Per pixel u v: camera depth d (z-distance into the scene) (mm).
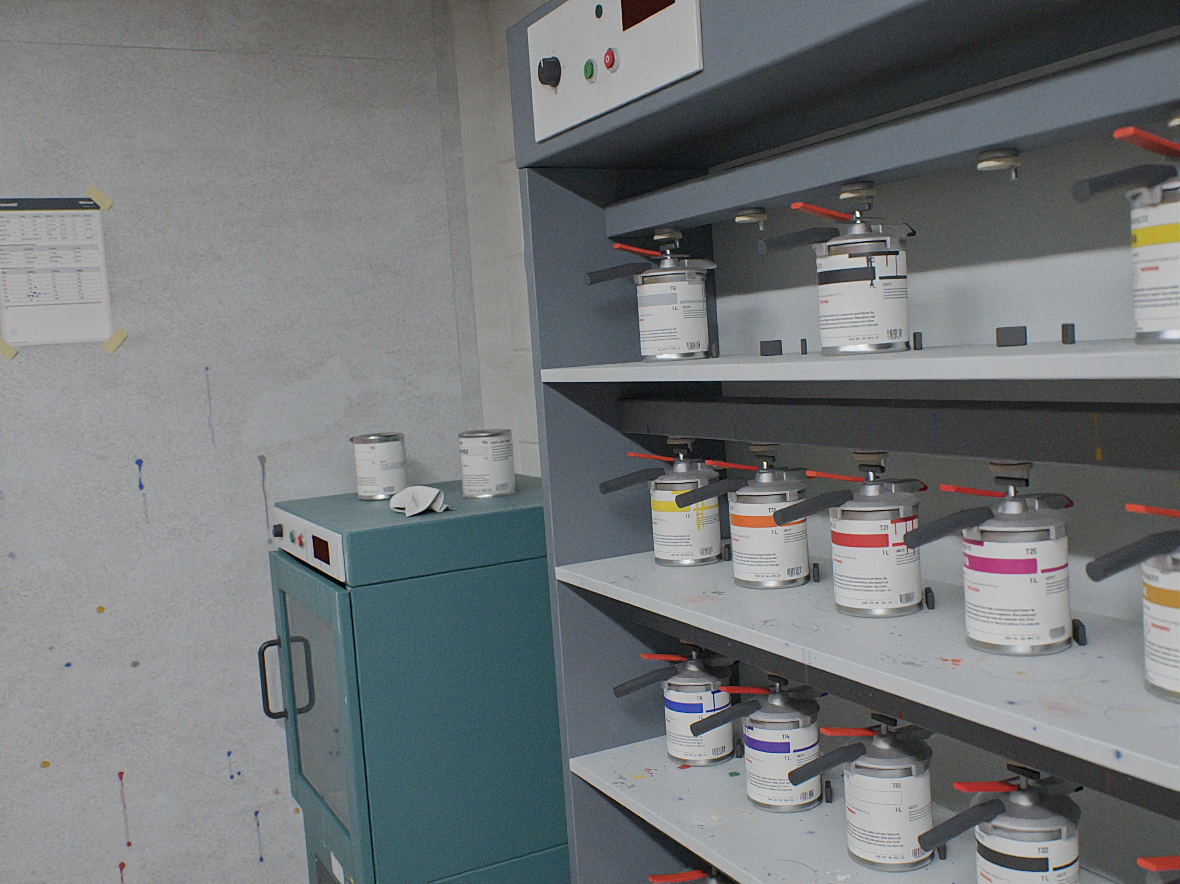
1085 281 1342
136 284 2477
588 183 1900
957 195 1503
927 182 1547
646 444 1970
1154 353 886
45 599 2424
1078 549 1389
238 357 2578
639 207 1812
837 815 1630
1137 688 1095
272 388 2614
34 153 2379
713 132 1656
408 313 2748
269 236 2597
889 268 1391
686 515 1815
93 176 2431
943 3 1063
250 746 2626
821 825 1601
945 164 1303
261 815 2643
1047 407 1177
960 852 1490
